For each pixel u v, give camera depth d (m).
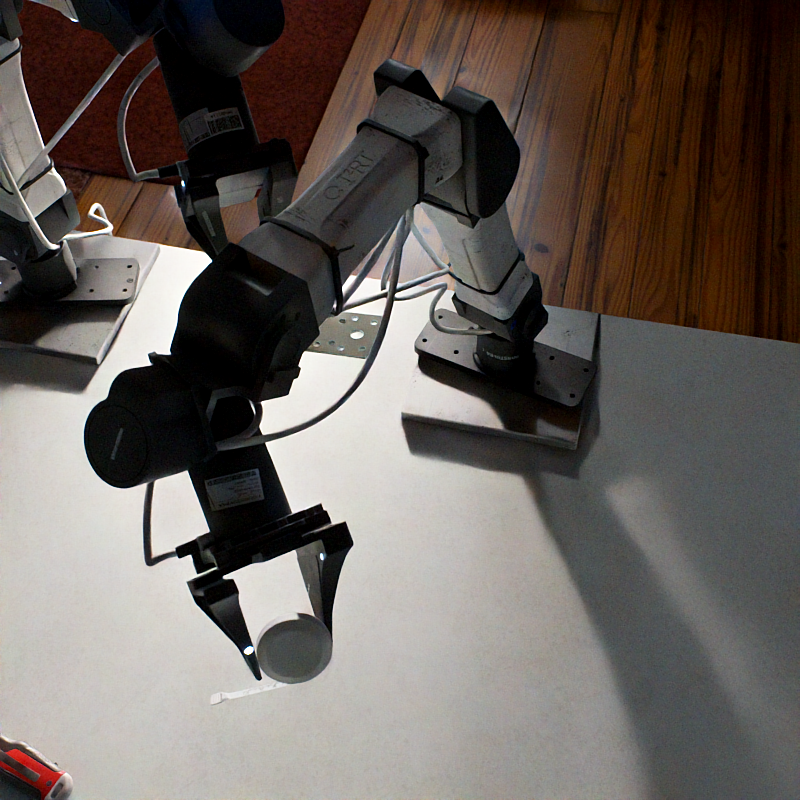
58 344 1.223
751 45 2.753
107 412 0.647
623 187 2.448
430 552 1.054
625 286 2.257
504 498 1.090
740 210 2.386
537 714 0.951
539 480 1.103
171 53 0.804
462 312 1.081
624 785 0.912
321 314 0.714
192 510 1.094
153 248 1.315
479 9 2.903
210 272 0.690
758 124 2.563
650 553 1.046
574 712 0.951
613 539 1.057
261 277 0.716
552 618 1.007
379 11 2.916
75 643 1.009
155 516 1.092
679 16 2.845
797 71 2.680
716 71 2.695
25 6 2.963
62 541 1.077
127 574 1.051
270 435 0.705
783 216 2.369
